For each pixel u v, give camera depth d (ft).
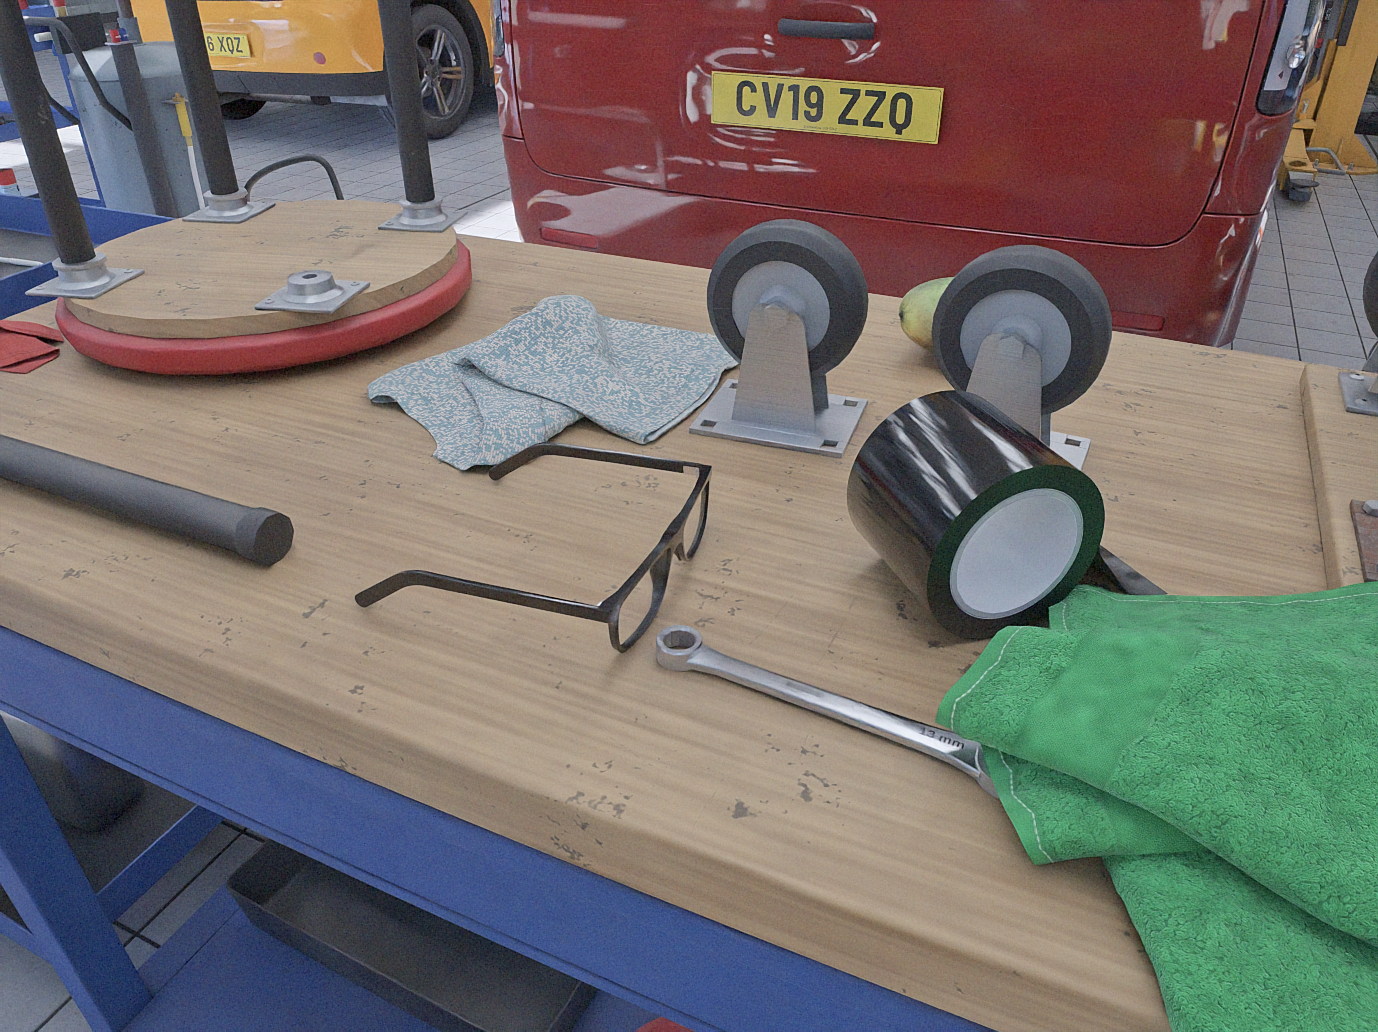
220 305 2.296
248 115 20.367
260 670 1.464
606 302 2.752
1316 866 1.011
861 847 1.192
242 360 2.259
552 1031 3.116
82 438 2.090
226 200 2.887
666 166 7.739
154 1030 3.324
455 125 18.636
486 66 18.962
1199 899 1.048
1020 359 1.828
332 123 19.845
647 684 1.438
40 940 3.092
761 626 1.550
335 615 1.575
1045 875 1.154
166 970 3.516
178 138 9.518
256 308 2.269
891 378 2.324
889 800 1.253
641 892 1.346
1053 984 1.044
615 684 1.438
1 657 2.086
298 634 1.535
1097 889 1.137
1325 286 11.568
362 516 1.823
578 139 7.995
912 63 6.628
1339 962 0.990
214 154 2.832
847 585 1.639
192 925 3.676
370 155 17.344
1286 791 1.063
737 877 1.180
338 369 2.381
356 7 15.907
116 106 9.181
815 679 1.446
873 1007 1.240
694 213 7.837
